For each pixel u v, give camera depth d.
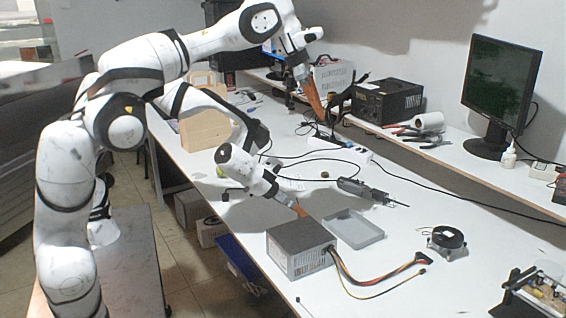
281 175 1.670
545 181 1.302
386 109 1.711
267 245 1.200
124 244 1.507
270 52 2.525
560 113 1.389
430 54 1.797
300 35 1.036
